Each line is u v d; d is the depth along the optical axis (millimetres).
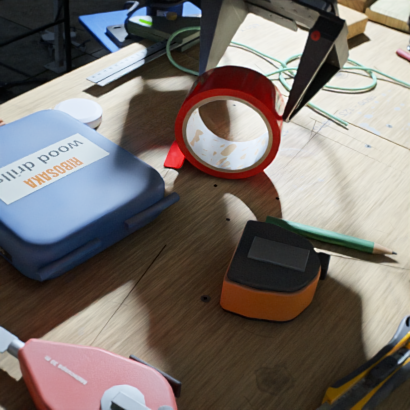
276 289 486
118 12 1213
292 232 536
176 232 583
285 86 808
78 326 489
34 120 627
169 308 512
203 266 552
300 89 600
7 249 514
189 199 621
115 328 491
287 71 847
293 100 608
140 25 877
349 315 523
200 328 499
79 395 409
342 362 485
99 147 600
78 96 749
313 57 580
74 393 410
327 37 567
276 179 659
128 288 524
